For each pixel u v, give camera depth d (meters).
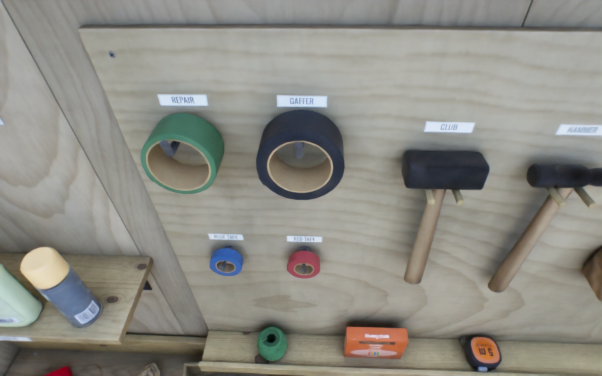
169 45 0.416
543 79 0.427
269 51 0.417
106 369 1.024
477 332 0.893
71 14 0.408
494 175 0.534
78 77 0.464
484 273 0.713
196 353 1.037
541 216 0.543
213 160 0.448
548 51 0.403
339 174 0.456
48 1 0.399
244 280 0.765
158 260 0.751
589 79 0.424
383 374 0.852
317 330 0.918
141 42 0.414
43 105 0.495
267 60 0.424
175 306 0.889
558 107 0.452
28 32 0.425
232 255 0.650
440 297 0.782
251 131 0.496
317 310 0.844
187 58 0.426
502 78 0.428
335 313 0.851
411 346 0.908
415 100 0.453
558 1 0.380
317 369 0.855
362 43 0.406
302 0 0.390
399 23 0.403
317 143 0.427
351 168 0.536
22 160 0.569
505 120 0.468
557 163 0.514
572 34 0.389
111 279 0.704
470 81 0.432
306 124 0.427
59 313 0.655
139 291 0.694
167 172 0.489
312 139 0.424
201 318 0.929
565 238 0.629
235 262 0.653
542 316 0.824
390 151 0.511
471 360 0.859
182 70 0.437
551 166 0.484
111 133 0.525
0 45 0.437
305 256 0.643
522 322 0.848
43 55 0.444
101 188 0.607
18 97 0.488
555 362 0.878
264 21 0.407
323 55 0.418
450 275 0.722
